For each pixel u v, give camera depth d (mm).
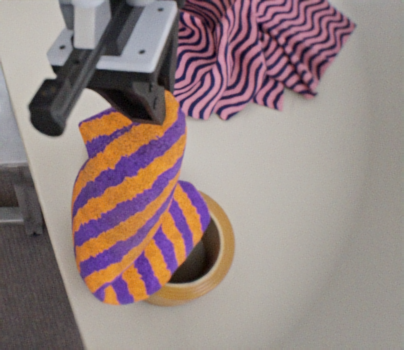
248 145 452
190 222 357
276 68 481
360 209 406
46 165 447
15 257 1123
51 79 147
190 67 503
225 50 454
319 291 366
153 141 256
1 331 1024
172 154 261
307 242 393
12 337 1016
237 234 403
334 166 434
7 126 780
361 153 440
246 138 456
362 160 435
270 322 356
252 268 384
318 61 480
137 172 273
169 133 249
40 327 1029
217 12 504
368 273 369
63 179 439
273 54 488
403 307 343
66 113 146
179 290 334
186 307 370
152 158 264
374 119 463
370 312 347
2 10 559
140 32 175
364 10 561
